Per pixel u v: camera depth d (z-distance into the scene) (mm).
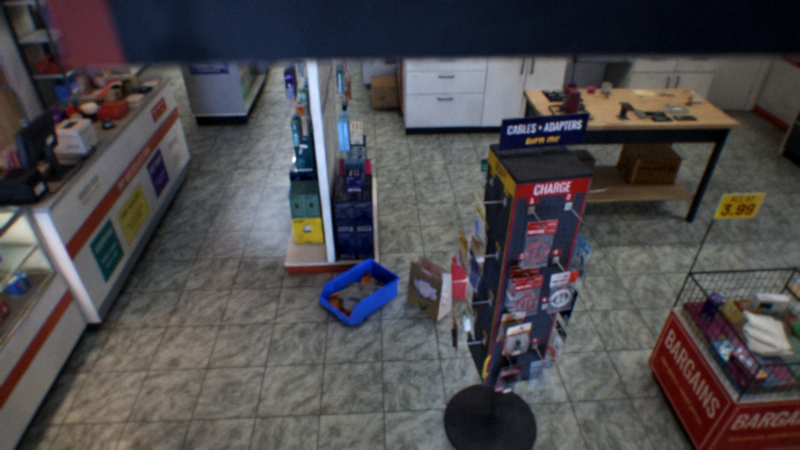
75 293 2882
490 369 2094
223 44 184
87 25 176
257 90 6024
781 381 2116
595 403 2679
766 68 5681
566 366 2880
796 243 3837
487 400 2661
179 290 3381
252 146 5125
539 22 188
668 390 2620
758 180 4624
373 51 190
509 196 1631
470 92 5060
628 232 3944
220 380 2790
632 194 3992
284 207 4211
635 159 4003
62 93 5554
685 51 199
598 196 3964
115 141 3264
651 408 2652
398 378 2810
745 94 5862
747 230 3974
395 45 189
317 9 179
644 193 4006
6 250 2675
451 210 4185
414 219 4076
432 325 3137
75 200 2803
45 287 2645
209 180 4568
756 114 5899
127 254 3382
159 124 3951
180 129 4381
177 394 2712
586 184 1616
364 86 6533
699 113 3662
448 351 2969
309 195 3415
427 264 3174
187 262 3621
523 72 4968
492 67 4921
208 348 2975
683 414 2489
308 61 190
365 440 2503
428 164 4827
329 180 3303
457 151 5050
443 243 3819
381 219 4074
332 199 3459
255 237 3869
